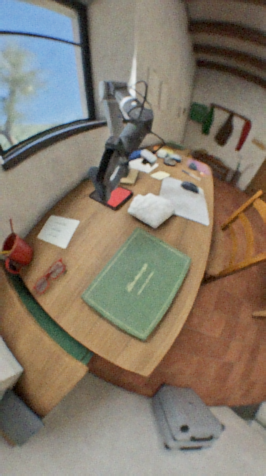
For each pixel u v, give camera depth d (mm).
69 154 354
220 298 842
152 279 258
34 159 241
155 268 271
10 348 101
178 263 277
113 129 311
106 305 226
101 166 202
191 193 453
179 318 223
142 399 317
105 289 245
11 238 245
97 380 435
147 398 333
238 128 967
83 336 198
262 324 530
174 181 495
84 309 236
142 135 203
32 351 118
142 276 262
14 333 130
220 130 1246
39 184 316
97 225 361
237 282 902
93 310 236
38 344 133
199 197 443
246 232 439
